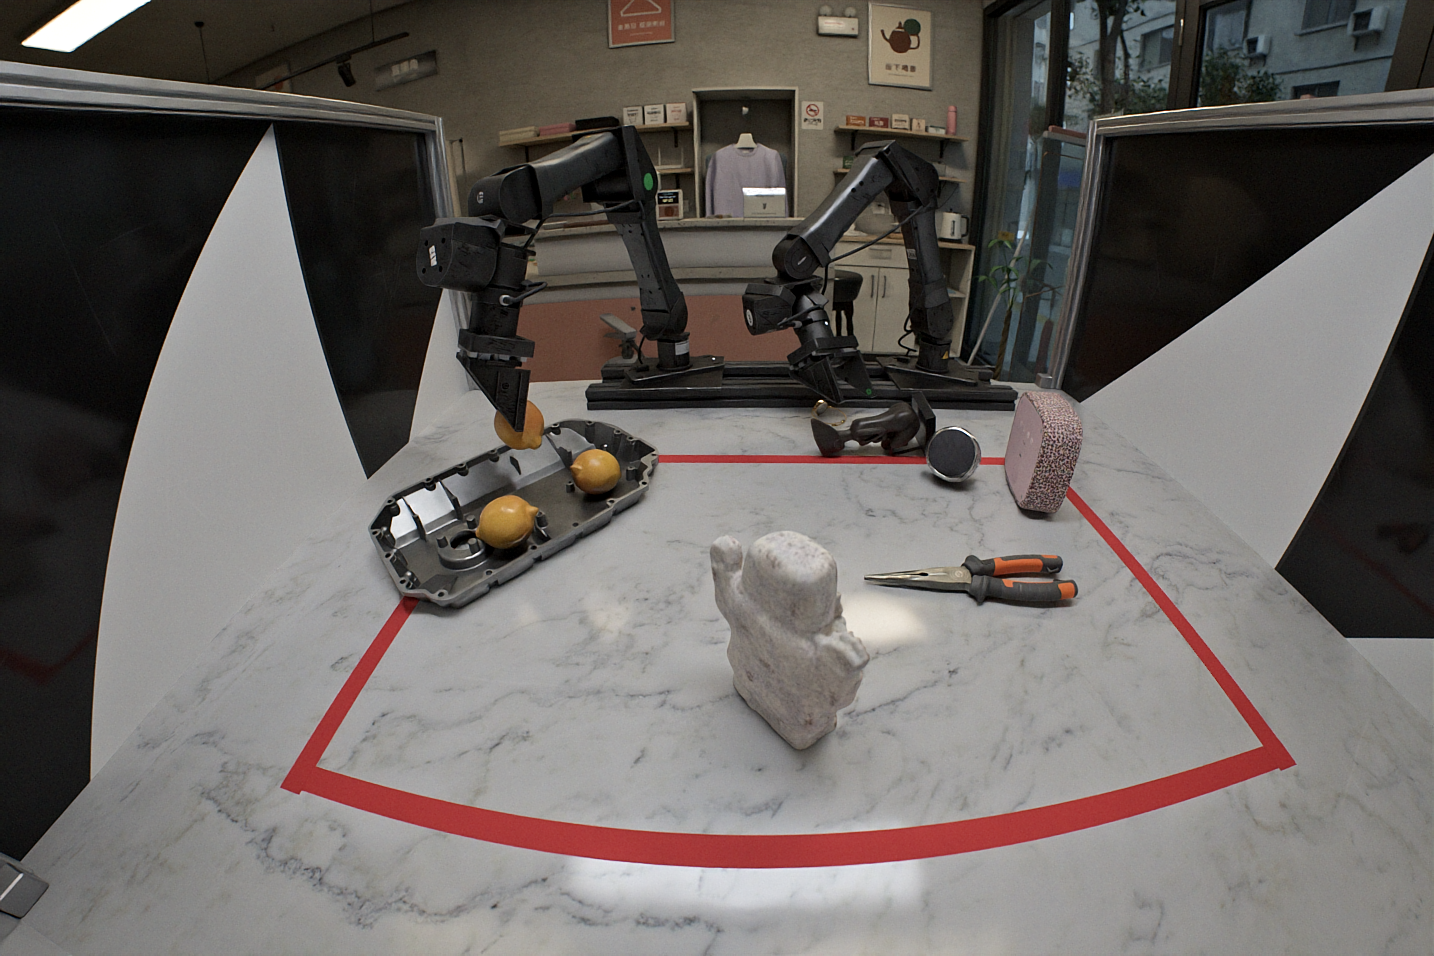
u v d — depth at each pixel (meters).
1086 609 0.459
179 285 0.356
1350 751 0.251
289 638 0.422
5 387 0.198
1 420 0.196
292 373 0.546
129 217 0.285
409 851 0.264
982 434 0.820
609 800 0.318
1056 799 0.293
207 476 0.413
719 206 3.076
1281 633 0.382
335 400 0.637
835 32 2.656
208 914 0.187
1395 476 0.308
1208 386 0.595
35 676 0.208
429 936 0.217
